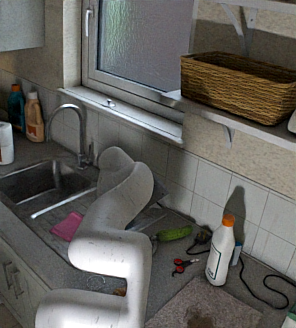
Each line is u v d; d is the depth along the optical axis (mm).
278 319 1067
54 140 2052
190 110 985
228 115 929
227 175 1285
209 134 1291
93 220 627
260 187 1205
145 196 757
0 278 1772
